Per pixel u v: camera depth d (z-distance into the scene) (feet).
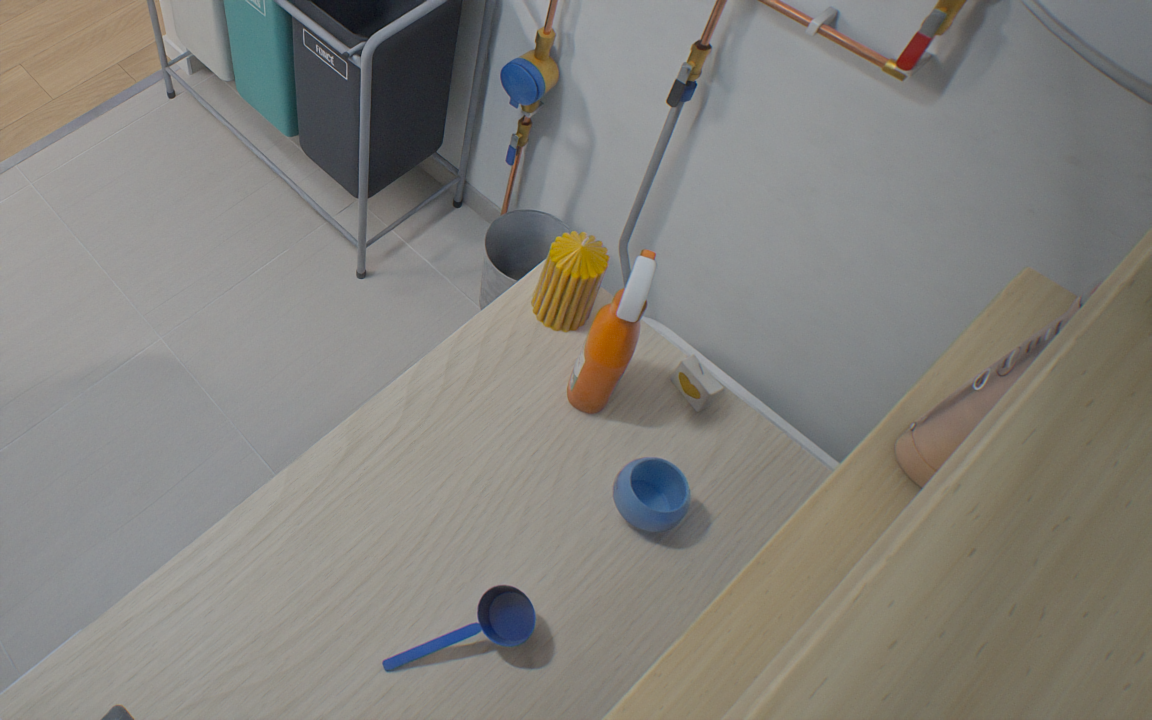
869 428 5.278
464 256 7.155
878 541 0.772
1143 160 3.413
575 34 5.435
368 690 2.777
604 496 3.075
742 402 3.238
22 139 8.208
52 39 8.973
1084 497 0.727
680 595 2.876
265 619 2.916
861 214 4.528
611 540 2.989
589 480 3.110
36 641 5.683
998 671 0.660
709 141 5.057
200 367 6.735
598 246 3.225
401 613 2.900
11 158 8.070
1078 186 3.646
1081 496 0.728
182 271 7.249
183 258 7.323
